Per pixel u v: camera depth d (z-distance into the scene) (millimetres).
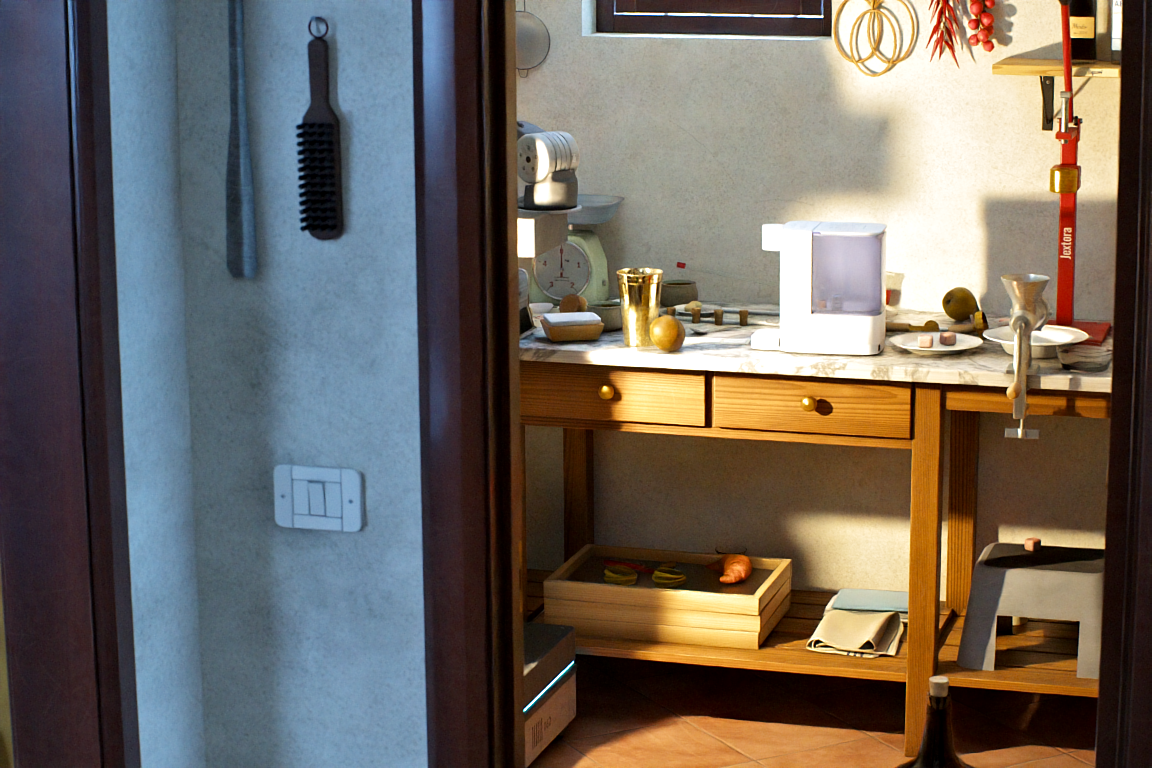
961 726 5621
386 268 3109
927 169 5753
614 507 6142
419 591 3182
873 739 5547
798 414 5347
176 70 3140
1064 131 5372
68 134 2886
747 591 5684
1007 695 5826
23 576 3020
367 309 3128
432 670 3182
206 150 3151
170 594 3203
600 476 6137
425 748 3223
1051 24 5604
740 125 5864
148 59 3065
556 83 5977
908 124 5745
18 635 3039
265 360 3183
